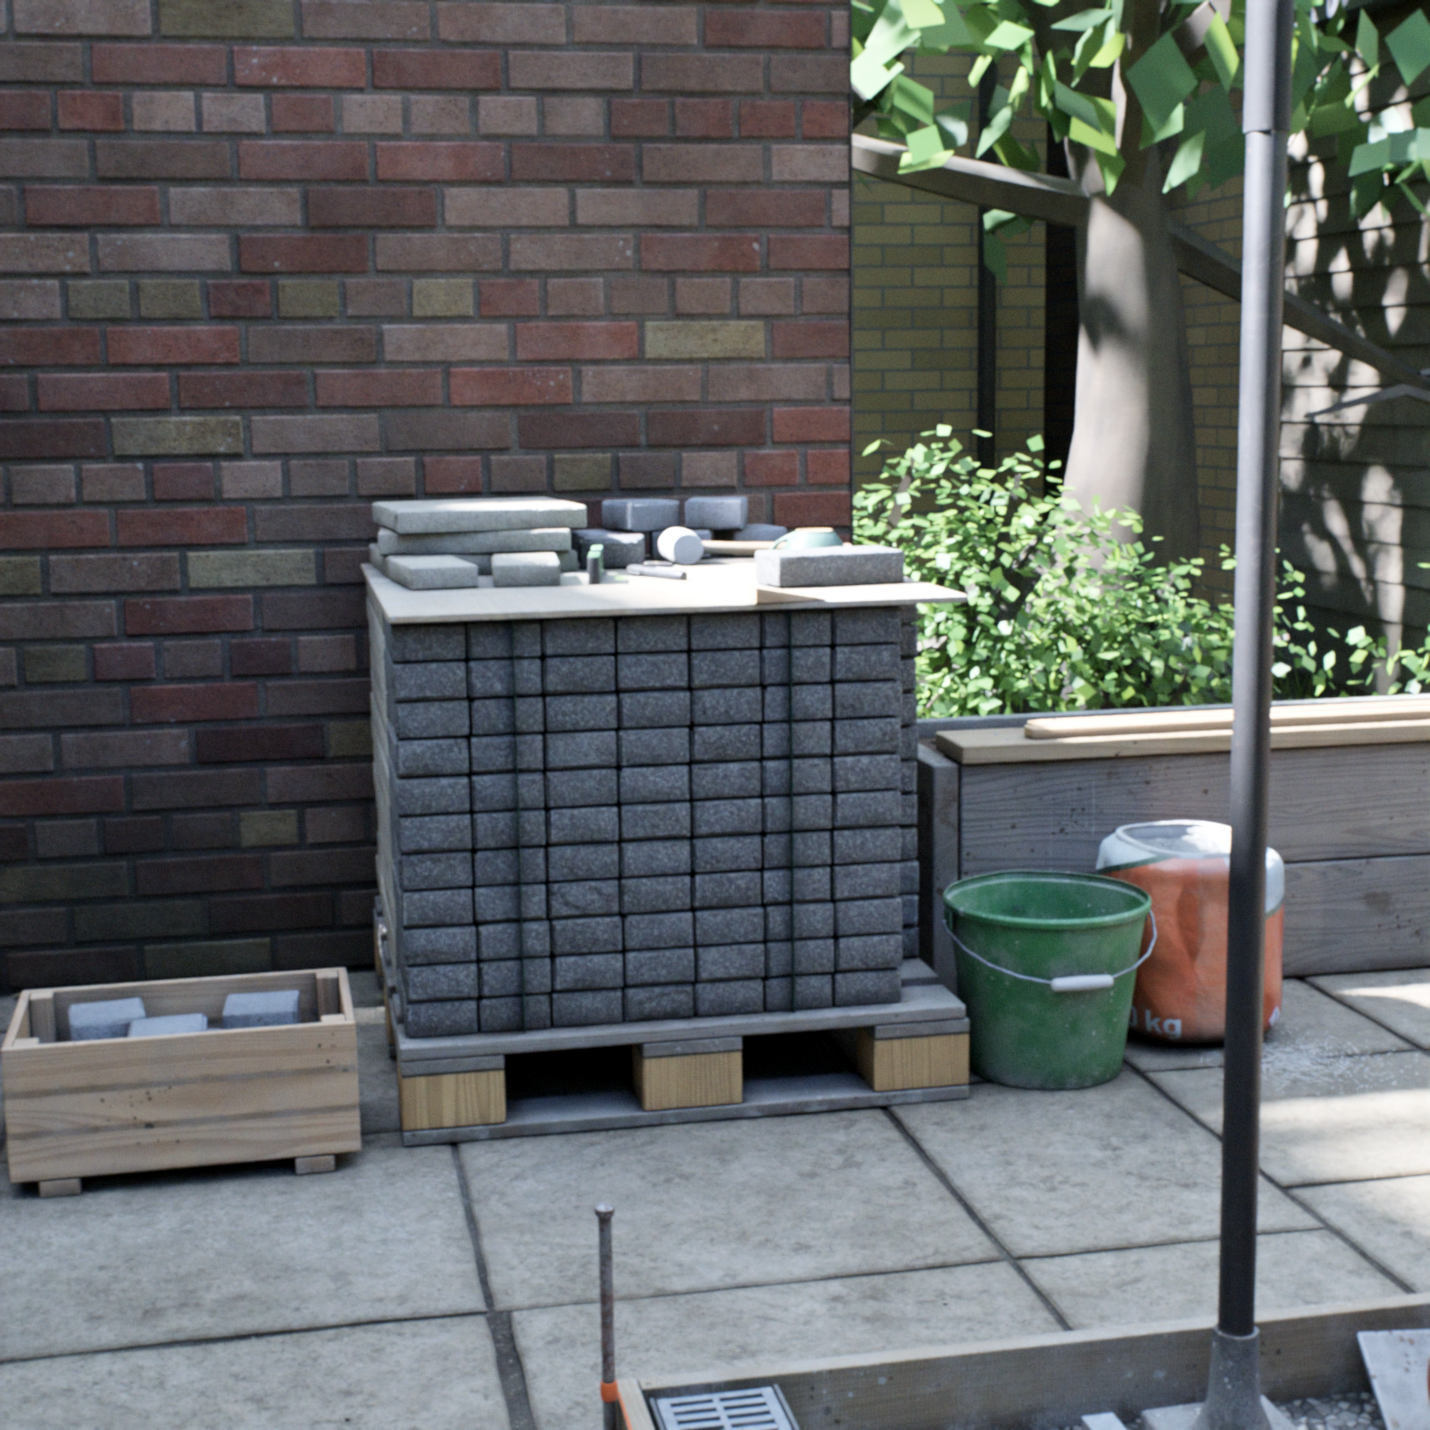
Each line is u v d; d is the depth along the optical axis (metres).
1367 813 3.547
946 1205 2.609
